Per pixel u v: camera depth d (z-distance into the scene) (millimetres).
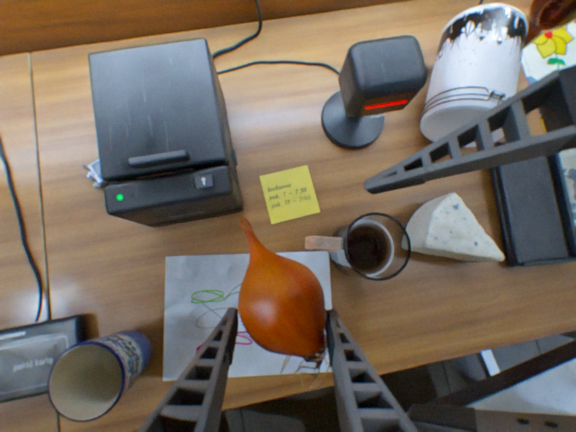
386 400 107
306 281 142
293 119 465
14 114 446
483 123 106
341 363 121
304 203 444
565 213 441
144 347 380
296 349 137
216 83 358
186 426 102
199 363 120
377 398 112
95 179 414
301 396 1111
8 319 403
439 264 441
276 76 475
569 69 94
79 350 337
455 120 393
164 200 312
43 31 434
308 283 142
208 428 100
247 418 1092
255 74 474
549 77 96
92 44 469
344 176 455
